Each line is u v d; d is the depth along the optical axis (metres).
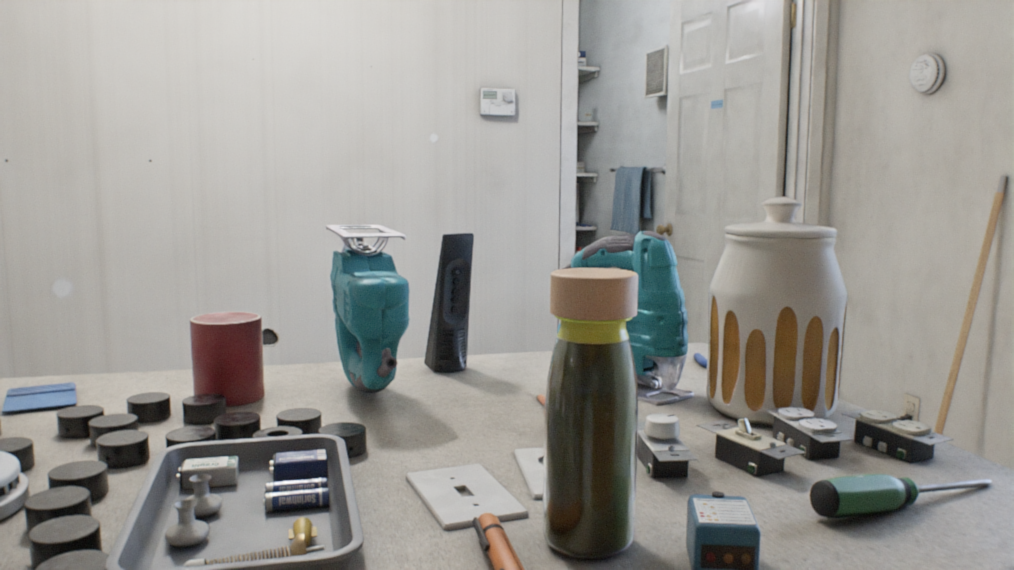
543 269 2.761
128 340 2.438
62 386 0.946
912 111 2.614
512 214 2.706
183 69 2.376
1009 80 2.241
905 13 2.625
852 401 2.952
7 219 2.303
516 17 2.619
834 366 0.849
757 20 3.189
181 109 2.390
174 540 0.544
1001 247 2.291
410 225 2.620
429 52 2.561
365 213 2.577
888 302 2.755
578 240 5.787
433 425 0.846
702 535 0.506
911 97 2.616
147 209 2.402
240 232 2.483
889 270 2.746
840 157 2.978
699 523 0.511
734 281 0.849
